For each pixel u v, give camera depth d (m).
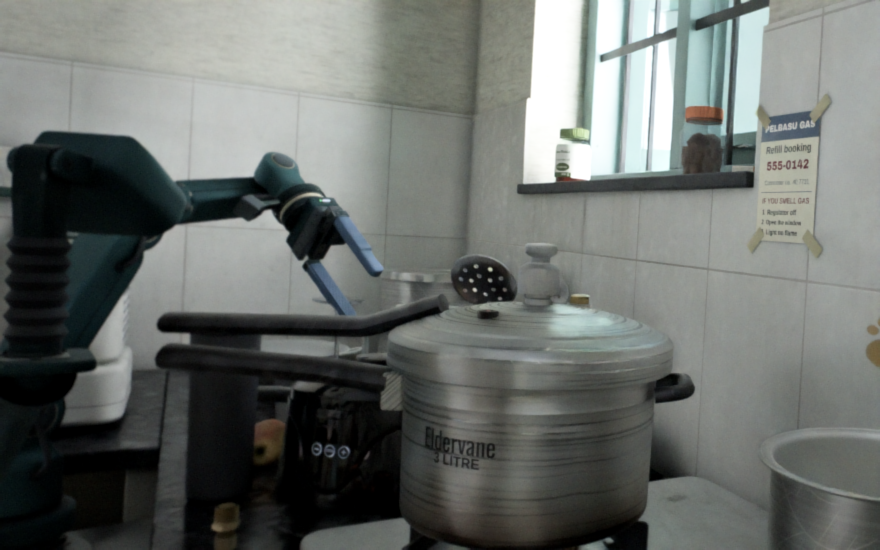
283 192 1.035
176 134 1.619
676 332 1.111
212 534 0.830
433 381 0.508
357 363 0.591
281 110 1.723
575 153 1.563
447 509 0.520
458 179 1.945
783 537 0.459
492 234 1.790
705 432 1.040
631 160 1.677
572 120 1.696
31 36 1.491
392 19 1.849
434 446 0.525
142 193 0.563
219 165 1.663
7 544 0.783
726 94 1.370
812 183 0.879
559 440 0.519
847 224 0.833
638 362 0.539
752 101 1.316
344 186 1.801
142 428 1.201
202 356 0.569
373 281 1.846
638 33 1.672
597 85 1.670
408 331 0.546
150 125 1.594
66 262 0.528
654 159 1.660
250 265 1.704
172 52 1.615
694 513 0.736
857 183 0.823
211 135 1.653
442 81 1.920
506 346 0.507
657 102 1.673
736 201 1.002
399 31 1.859
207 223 1.656
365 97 1.824
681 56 1.372
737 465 0.978
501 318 0.549
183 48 1.625
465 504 0.516
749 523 0.719
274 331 0.572
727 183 0.996
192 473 0.913
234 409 0.921
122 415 1.267
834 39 0.861
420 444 0.534
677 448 1.097
